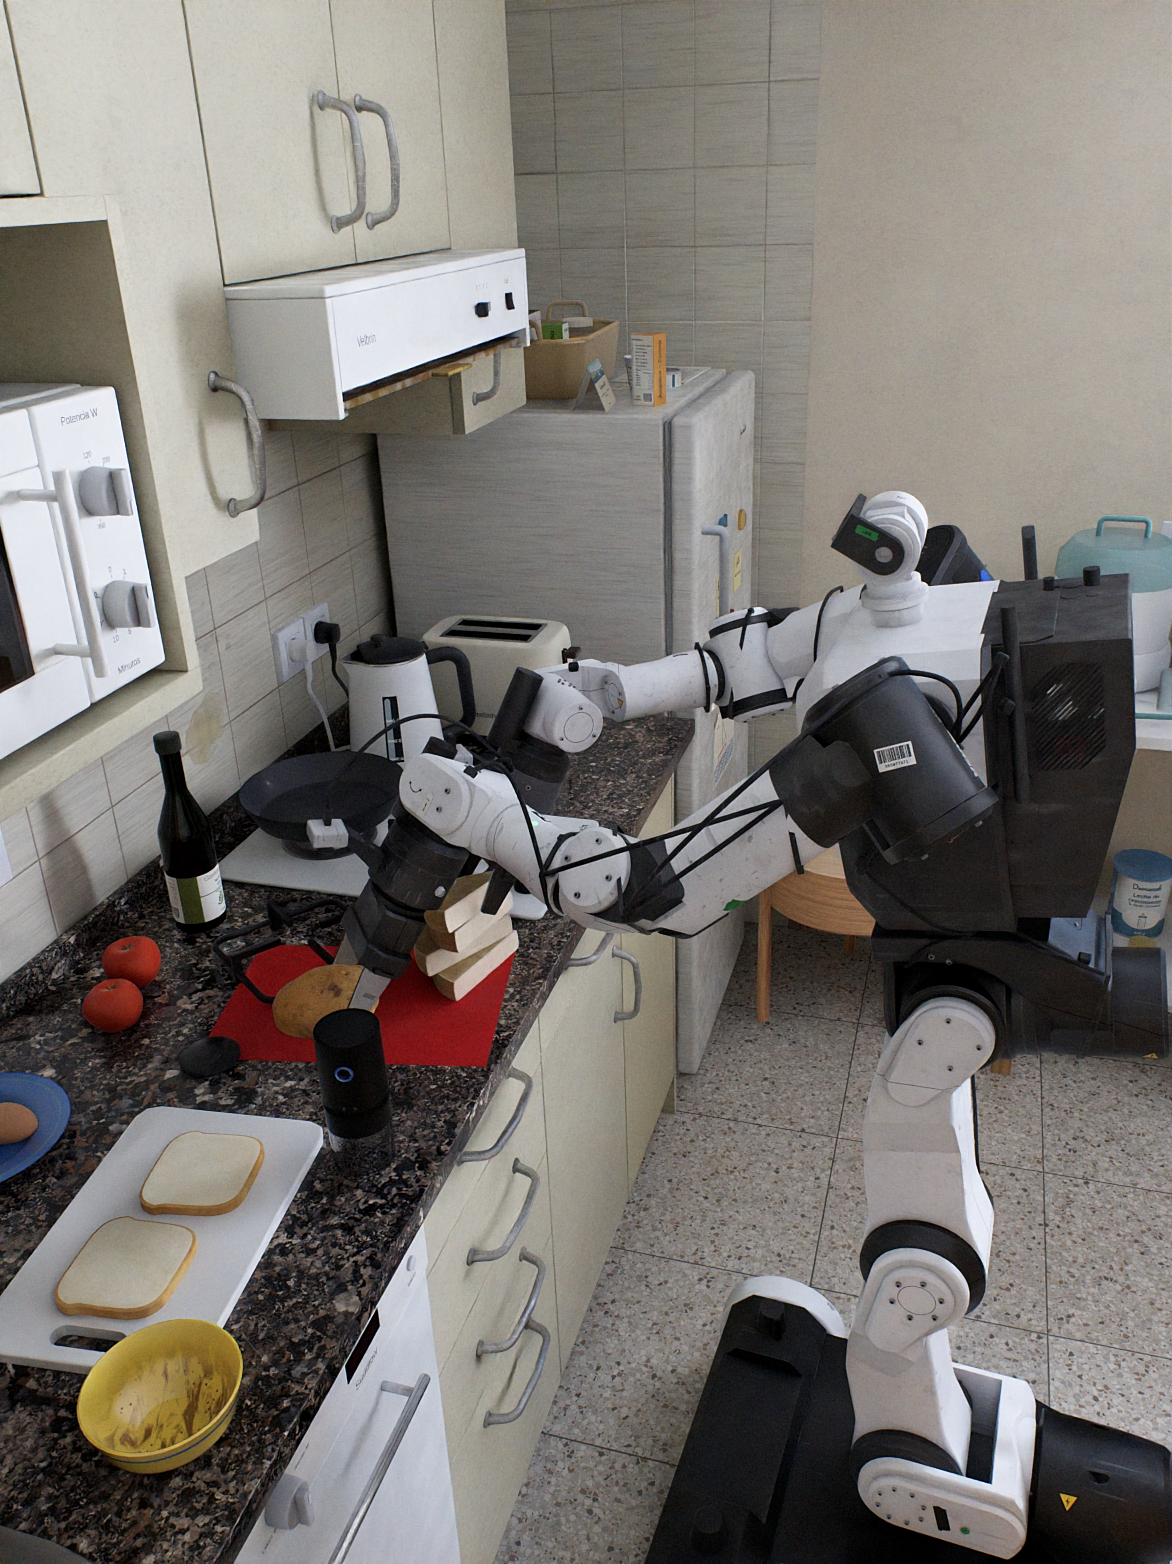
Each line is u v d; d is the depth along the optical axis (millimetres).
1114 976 1286
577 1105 1939
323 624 2191
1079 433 2648
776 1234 2389
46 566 1000
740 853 1083
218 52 1247
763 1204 2459
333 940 1685
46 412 984
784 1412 1830
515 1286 1719
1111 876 3034
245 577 1988
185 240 1225
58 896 1638
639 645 2318
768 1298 1989
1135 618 2485
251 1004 1559
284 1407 1046
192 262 1238
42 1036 1515
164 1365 1060
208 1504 971
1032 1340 2156
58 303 1056
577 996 1882
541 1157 1780
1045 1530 1569
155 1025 1528
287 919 1655
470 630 2232
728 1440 1793
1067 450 2669
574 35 2606
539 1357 1727
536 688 1498
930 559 1384
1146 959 1289
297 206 1411
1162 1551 1535
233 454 1336
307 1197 1261
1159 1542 1530
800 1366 1892
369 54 1534
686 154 2639
